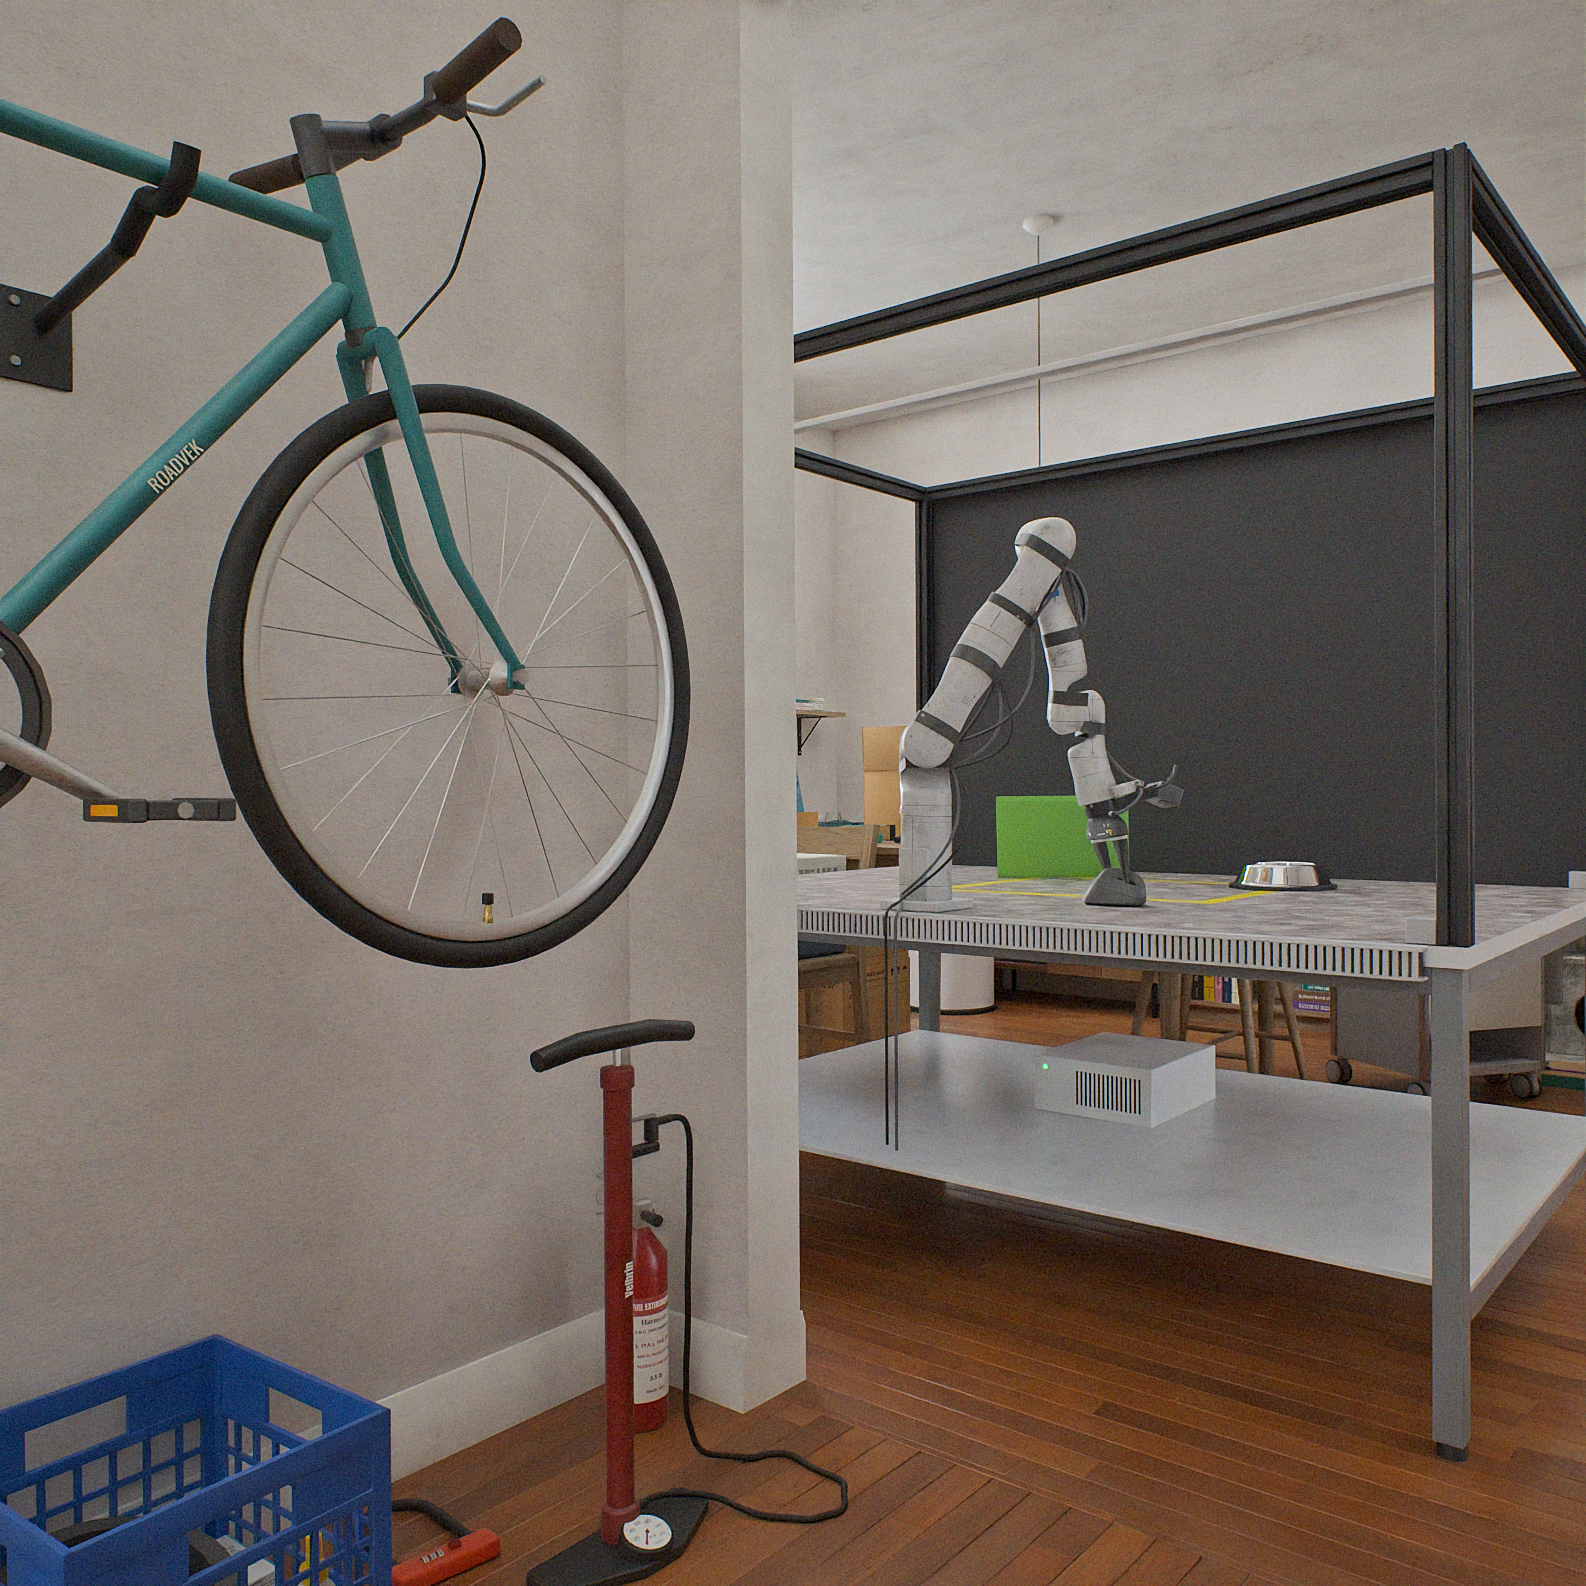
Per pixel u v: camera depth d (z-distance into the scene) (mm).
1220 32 3222
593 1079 2077
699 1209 2043
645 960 2113
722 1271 2013
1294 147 3805
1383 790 3064
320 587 1717
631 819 1750
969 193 4085
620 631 2123
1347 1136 2626
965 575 3773
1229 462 3287
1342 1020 4097
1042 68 3378
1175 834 3383
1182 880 3121
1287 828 3204
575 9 2053
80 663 1488
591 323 2077
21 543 1442
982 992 5478
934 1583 1546
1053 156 3849
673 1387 2059
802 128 3677
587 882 1684
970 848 3769
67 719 1478
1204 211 4223
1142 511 3433
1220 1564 1580
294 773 1688
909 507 6484
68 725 1478
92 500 1499
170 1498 1533
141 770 1540
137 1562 1176
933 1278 2510
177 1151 1572
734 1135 1995
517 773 1963
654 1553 1570
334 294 1402
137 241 1321
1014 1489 1752
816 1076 3208
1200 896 2661
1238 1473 1790
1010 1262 2593
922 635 3830
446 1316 1864
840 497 6752
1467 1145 1827
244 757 1324
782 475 2044
